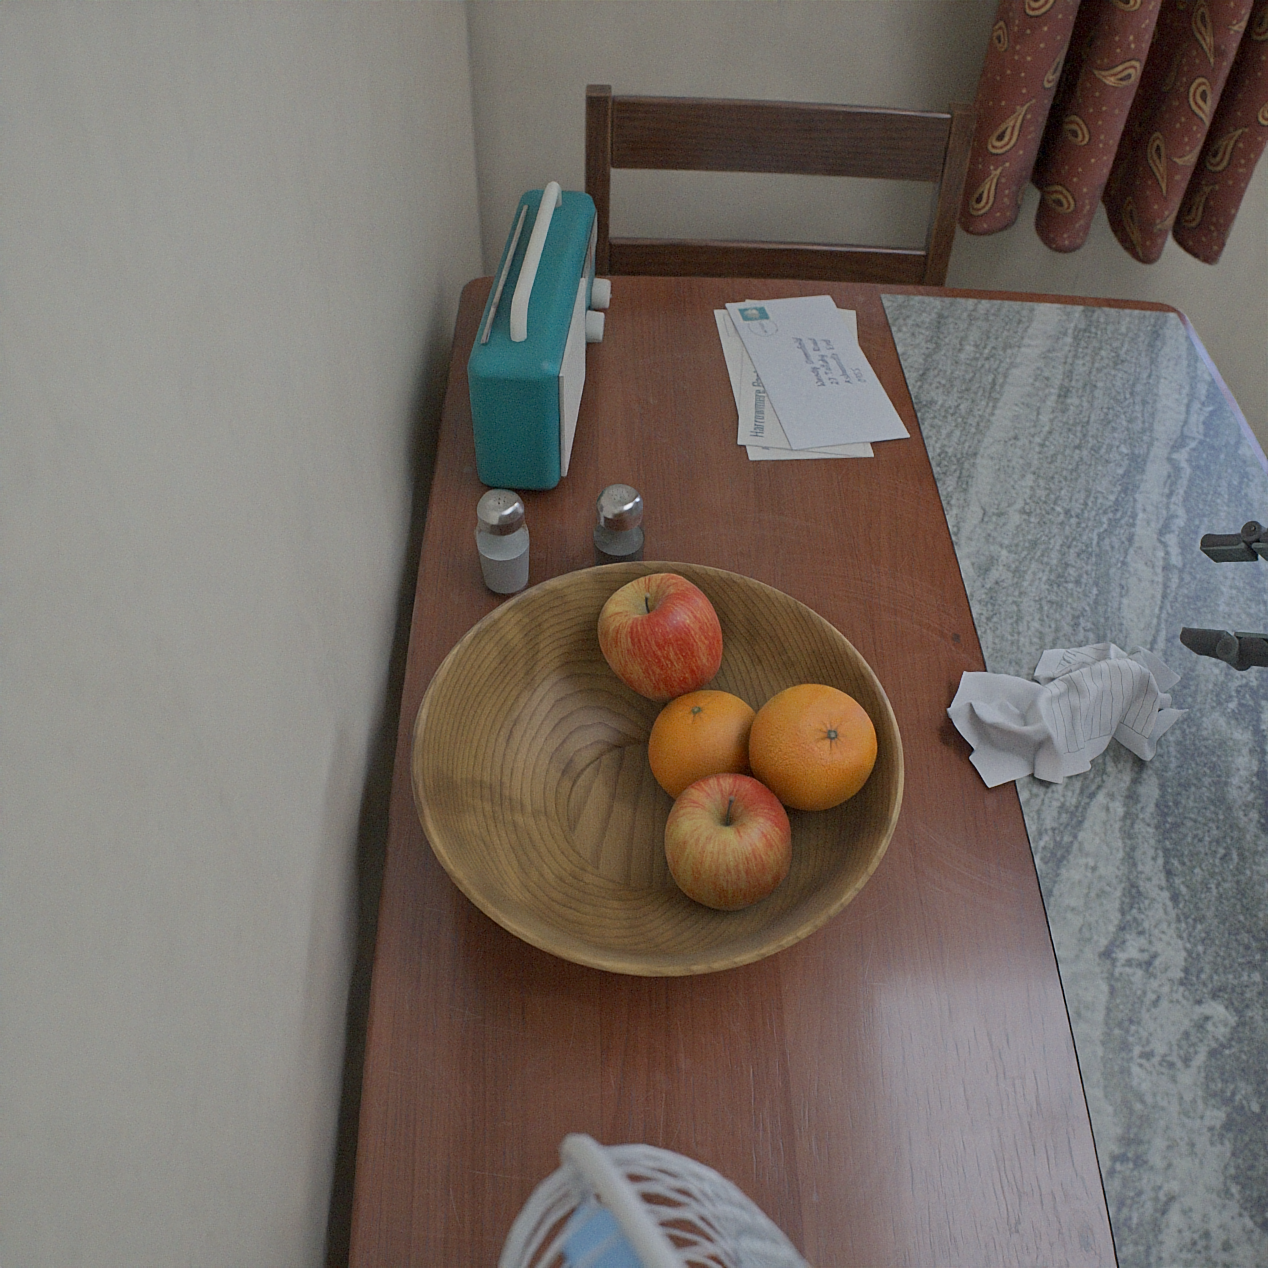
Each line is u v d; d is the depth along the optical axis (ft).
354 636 2.386
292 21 1.710
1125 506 3.104
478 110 4.375
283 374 1.795
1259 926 2.282
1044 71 3.719
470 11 4.037
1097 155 3.893
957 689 2.672
